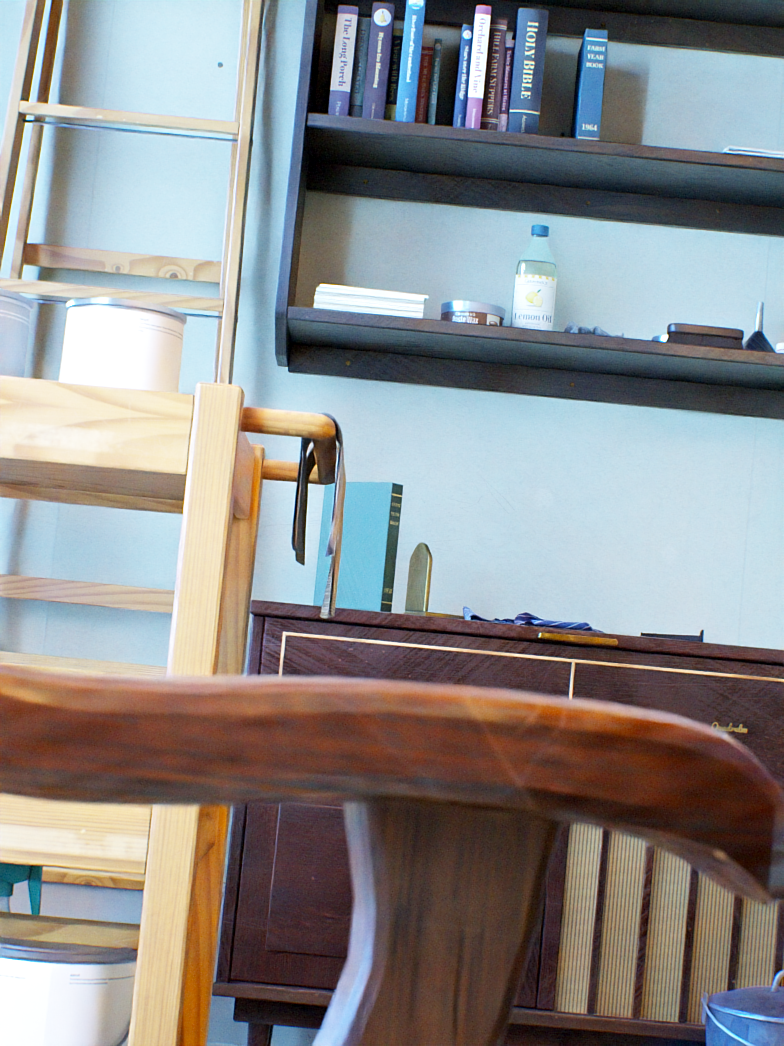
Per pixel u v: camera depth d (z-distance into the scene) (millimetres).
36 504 3589
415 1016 415
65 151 3643
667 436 3618
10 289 3402
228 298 3408
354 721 396
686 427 3620
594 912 3093
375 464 3605
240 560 2125
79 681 383
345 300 3403
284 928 3072
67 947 1773
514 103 3483
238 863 3082
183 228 3635
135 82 3656
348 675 3109
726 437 3620
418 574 3284
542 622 3164
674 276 3643
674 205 3633
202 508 1718
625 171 3496
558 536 3600
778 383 3541
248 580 2124
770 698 3117
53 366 3610
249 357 3617
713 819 421
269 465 2134
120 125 3649
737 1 3552
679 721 423
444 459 3608
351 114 3508
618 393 3603
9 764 373
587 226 3648
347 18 3493
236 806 3089
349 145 3497
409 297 3407
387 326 3373
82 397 1733
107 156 3644
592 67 3488
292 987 3070
